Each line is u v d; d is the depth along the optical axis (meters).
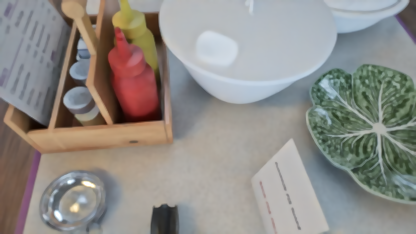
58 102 0.401
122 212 0.380
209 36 0.359
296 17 0.385
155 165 0.419
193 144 0.440
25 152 1.215
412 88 0.487
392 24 0.625
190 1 0.399
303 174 0.290
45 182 0.398
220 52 0.346
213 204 0.390
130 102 0.366
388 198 0.370
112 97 0.393
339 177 0.419
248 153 0.435
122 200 0.388
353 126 0.459
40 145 0.398
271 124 0.467
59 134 0.378
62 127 0.404
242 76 0.331
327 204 0.396
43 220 0.348
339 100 0.483
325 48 0.363
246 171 0.419
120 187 0.398
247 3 0.387
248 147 0.441
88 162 0.417
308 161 0.432
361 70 0.502
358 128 0.457
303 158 0.434
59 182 0.384
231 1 0.396
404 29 0.617
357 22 0.513
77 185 0.393
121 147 0.433
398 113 0.476
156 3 0.634
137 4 0.629
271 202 0.355
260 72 0.334
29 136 0.374
